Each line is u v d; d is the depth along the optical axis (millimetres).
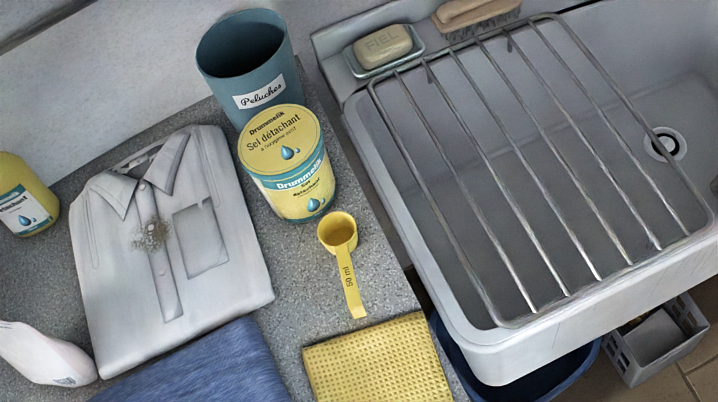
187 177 892
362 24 1000
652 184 912
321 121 950
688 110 1305
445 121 1131
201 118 962
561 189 1234
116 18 763
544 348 1004
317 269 857
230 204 874
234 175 893
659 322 1736
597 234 1197
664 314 1743
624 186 1235
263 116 801
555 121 1273
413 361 801
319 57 1014
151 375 768
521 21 1035
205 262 835
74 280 857
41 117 814
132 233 858
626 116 1299
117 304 818
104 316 811
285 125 794
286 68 852
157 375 767
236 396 755
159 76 891
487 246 1191
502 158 1262
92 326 807
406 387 789
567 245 1189
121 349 791
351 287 811
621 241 1191
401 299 839
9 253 879
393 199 918
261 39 900
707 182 1238
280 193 807
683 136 1280
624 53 1197
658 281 991
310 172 798
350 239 835
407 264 1758
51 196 877
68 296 847
